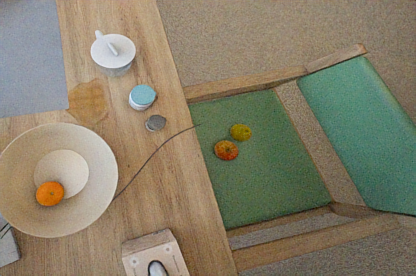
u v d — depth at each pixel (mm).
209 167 1114
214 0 1984
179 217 790
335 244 843
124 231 775
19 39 1024
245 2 1979
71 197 802
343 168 1523
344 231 857
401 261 1350
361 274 1327
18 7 1083
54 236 700
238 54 1807
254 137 1163
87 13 1074
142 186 823
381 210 926
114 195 812
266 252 833
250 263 821
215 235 773
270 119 1199
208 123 1188
